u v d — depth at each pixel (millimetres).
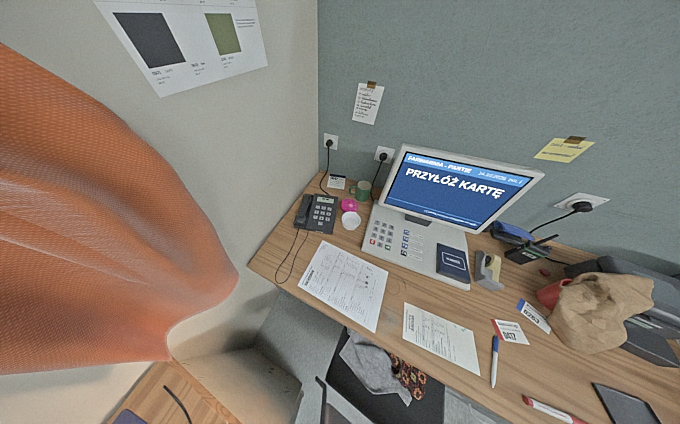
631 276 474
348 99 702
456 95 545
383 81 606
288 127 623
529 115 504
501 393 422
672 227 535
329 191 919
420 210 623
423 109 611
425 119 629
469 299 565
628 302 441
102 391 338
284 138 623
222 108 370
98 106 152
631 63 379
